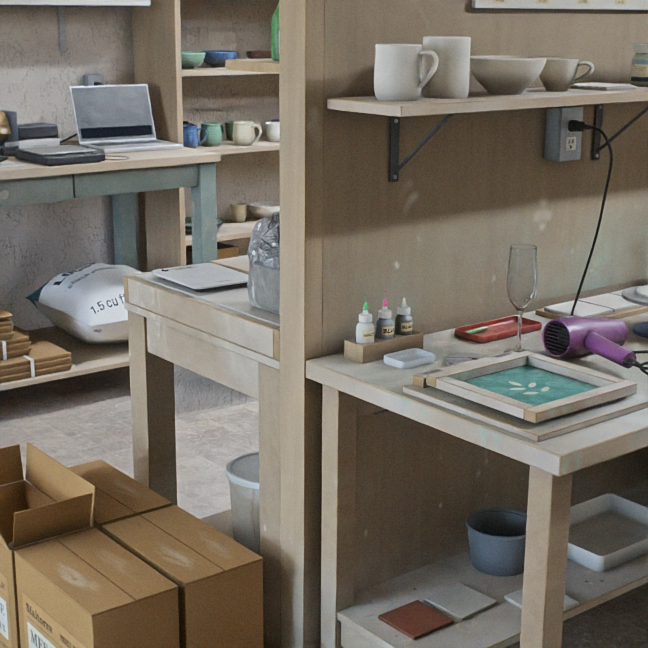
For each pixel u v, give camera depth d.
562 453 1.838
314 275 2.292
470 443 2.676
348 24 2.218
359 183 2.315
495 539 2.534
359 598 2.472
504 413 1.981
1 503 2.773
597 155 2.730
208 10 5.123
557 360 2.190
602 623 2.855
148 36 4.799
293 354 2.345
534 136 2.598
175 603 2.288
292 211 2.275
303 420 2.354
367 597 2.476
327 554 2.404
